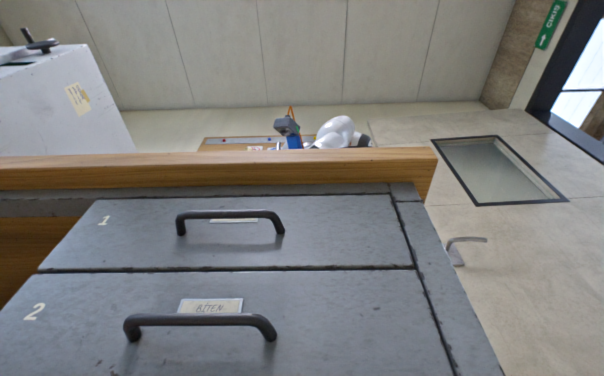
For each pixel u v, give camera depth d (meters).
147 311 0.282
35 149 0.819
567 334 0.749
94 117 1.047
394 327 0.262
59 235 0.525
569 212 1.071
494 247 0.979
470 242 1.004
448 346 0.252
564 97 4.213
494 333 0.767
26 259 0.573
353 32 1.966
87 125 1.013
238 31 1.971
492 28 1.941
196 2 1.865
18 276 0.612
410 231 0.356
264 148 1.772
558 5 1.520
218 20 1.930
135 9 1.894
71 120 0.945
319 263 0.319
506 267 0.916
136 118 2.221
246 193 0.426
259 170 0.425
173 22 1.940
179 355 0.249
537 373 0.689
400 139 1.583
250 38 1.998
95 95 1.054
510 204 1.125
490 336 0.762
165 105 2.319
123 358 0.249
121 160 0.437
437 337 0.254
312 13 1.897
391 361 0.240
